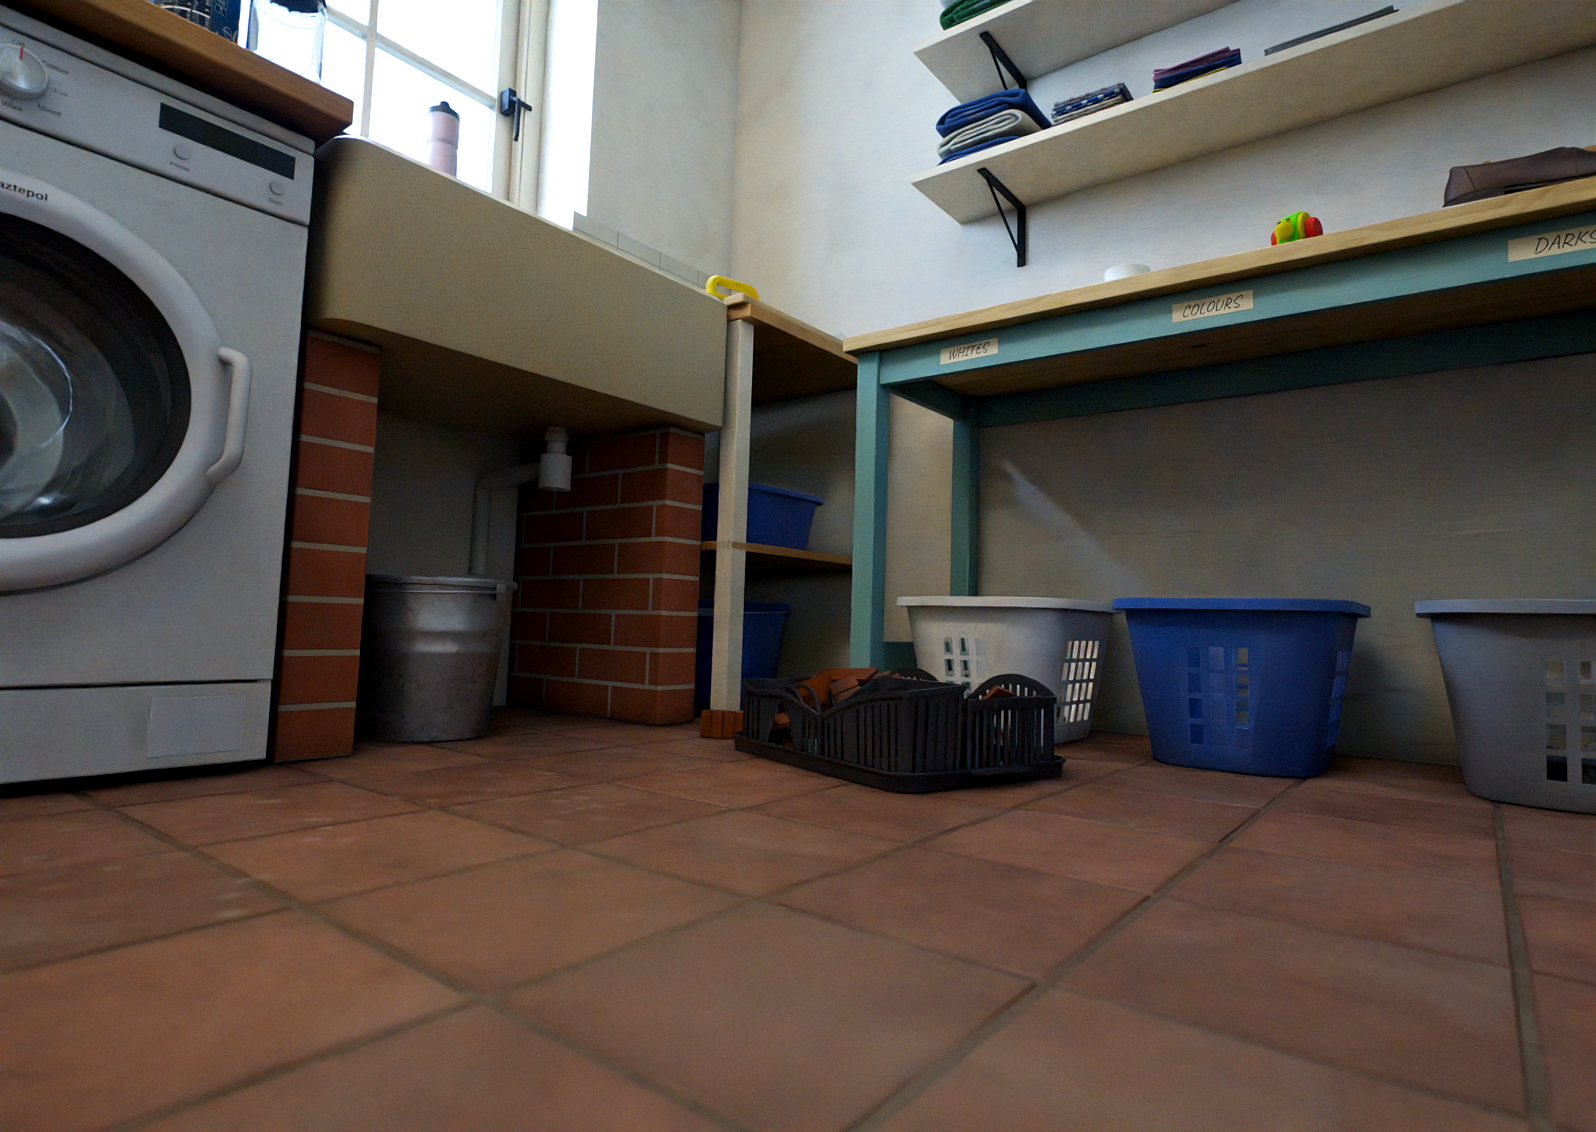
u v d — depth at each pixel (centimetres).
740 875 72.3
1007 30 194.9
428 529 189.8
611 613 183.2
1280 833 93.8
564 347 148.4
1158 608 137.9
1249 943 59.8
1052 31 194.8
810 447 241.9
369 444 128.7
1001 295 212.4
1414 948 60.2
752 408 256.4
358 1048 42.2
